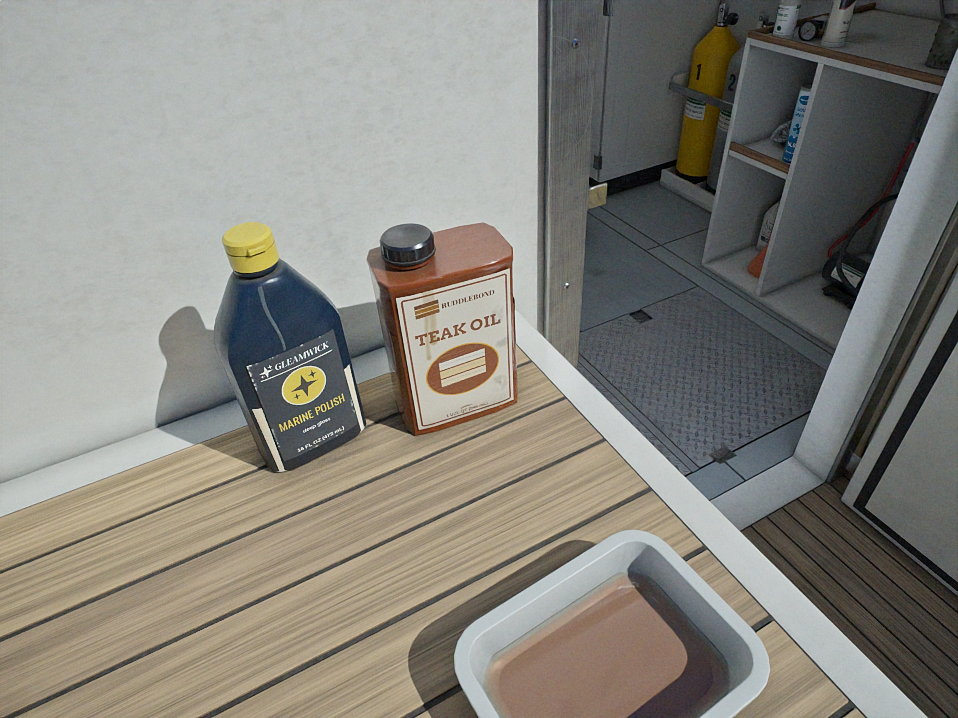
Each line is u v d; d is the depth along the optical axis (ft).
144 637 1.368
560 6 1.731
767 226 7.587
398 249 1.457
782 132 6.625
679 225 8.568
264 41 1.474
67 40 1.303
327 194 1.756
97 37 1.323
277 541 1.539
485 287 1.548
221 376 1.920
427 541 1.513
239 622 1.380
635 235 8.427
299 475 1.695
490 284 1.549
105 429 1.835
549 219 2.143
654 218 8.760
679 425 5.727
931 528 4.310
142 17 1.340
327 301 1.525
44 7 1.257
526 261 2.249
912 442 4.216
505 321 1.645
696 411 5.850
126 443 1.853
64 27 1.289
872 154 6.595
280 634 1.354
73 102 1.366
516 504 1.582
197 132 1.514
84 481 1.747
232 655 1.324
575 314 2.475
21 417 1.698
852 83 5.813
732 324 6.825
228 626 1.375
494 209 2.056
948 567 4.295
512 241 2.167
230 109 1.520
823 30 5.878
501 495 1.606
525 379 1.942
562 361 2.027
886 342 4.227
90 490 1.697
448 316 1.559
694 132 8.684
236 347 1.427
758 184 7.329
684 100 9.037
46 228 1.476
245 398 1.518
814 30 5.785
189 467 1.741
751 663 1.150
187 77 1.441
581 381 1.949
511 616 1.245
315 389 1.599
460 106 1.798
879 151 6.624
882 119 6.338
